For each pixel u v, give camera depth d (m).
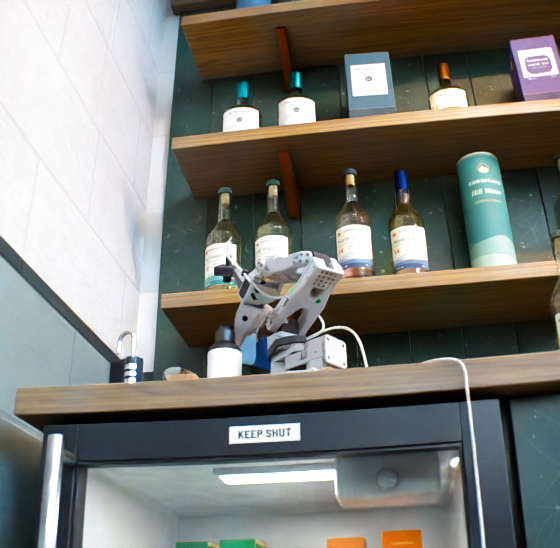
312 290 1.143
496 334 1.542
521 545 0.871
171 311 1.468
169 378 1.028
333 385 0.944
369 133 1.593
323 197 1.764
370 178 1.745
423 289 1.397
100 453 0.957
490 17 1.789
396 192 1.622
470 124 1.566
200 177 1.732
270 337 1.157
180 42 2.078
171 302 1.459
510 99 1.809
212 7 2.124
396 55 1.915
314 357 1.074
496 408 0.901
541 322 1.537
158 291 1.720
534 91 1.624
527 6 1.753
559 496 0.872
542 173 1.699
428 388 0.922
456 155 1.666
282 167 1.663
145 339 1.688
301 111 1.667
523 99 1.631
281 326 1.156
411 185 1.741
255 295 1.248
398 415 0.918
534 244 1.621
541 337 1.522
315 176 1.736
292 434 0.928
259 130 1.617
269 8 1.788
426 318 1.518
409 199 1.724
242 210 1.784
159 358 1.642
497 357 0.926
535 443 0.907
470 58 1.888
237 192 1.791
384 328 1.560
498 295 1.427
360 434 0.915
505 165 1.700
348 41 1.869
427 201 1.714
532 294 1.426
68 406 0.989
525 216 1.656
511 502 0.897
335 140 1.615
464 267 1.624
